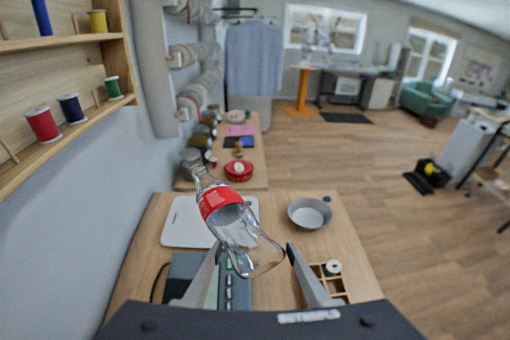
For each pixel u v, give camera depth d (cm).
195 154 70.1
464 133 168.4
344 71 329.0
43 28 14.6
